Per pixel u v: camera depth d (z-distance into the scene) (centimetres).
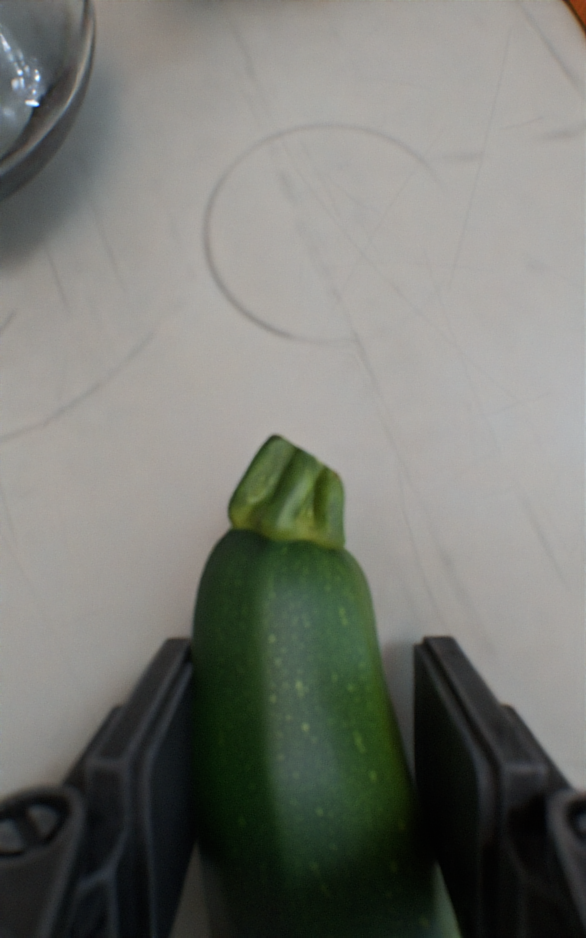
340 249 13.4
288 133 14.2
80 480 12.2
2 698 11.2
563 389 12.4
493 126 14.1
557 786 6.6
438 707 7.9
